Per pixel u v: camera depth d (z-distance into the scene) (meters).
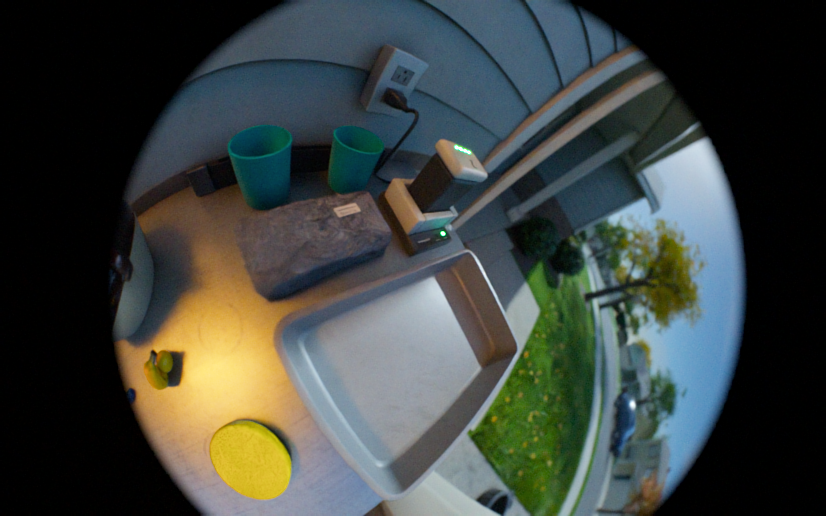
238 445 0.084
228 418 0.100
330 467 0.142
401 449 0.194
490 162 0.606
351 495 0.134
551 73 0.225
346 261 0.224
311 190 0.252
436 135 0.387
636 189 1.775
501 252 2.199
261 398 0.134
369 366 0.218
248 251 0.132
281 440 0.127
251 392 0.130
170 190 0.084
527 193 3.470
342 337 0.212
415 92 0.242
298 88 0.134
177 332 0.088
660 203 1.449
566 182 1.830
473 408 0.231
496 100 0.318
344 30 0.076
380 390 0.214
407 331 0.268
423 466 0.160
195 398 0.081
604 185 2.238
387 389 0.219
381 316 0.253
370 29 0.089
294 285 0.180
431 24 0.102
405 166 0.422
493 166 0.650
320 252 0.178
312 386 0.152
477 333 0.351
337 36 0.081
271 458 0.099
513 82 0.256
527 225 2.661
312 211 0.183
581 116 0.361
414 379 0.246
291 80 0.115
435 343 0.288
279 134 0.151
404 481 0.143
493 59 0.191
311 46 0.079
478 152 0.544
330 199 0.204
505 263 2.331
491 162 0.609
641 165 1.211
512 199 3.276
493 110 0.353
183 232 0.111
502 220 2.441
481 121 0.383
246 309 0.156
